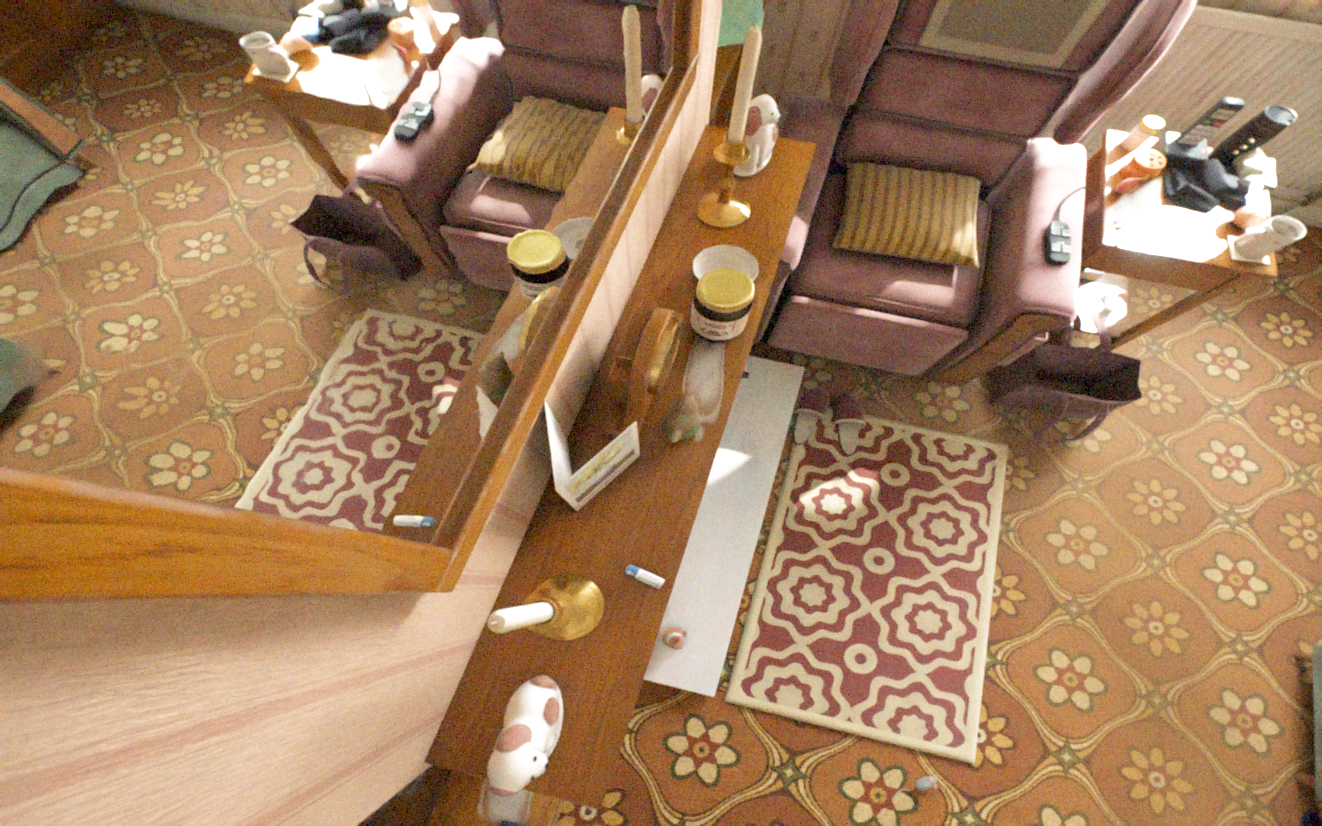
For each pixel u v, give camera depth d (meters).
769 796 1.468
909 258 1.553
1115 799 1.483
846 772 1.493
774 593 1.660
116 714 0.218
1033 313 1.367
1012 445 1.872
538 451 0.667
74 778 0.209
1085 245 1.566
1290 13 1.637
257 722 0.307
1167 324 2.075
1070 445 1.877
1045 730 1.543
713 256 0.897
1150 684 1.594
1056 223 1.421
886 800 1.470
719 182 0.882
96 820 0.225
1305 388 1.983
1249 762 1.524
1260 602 1.690
